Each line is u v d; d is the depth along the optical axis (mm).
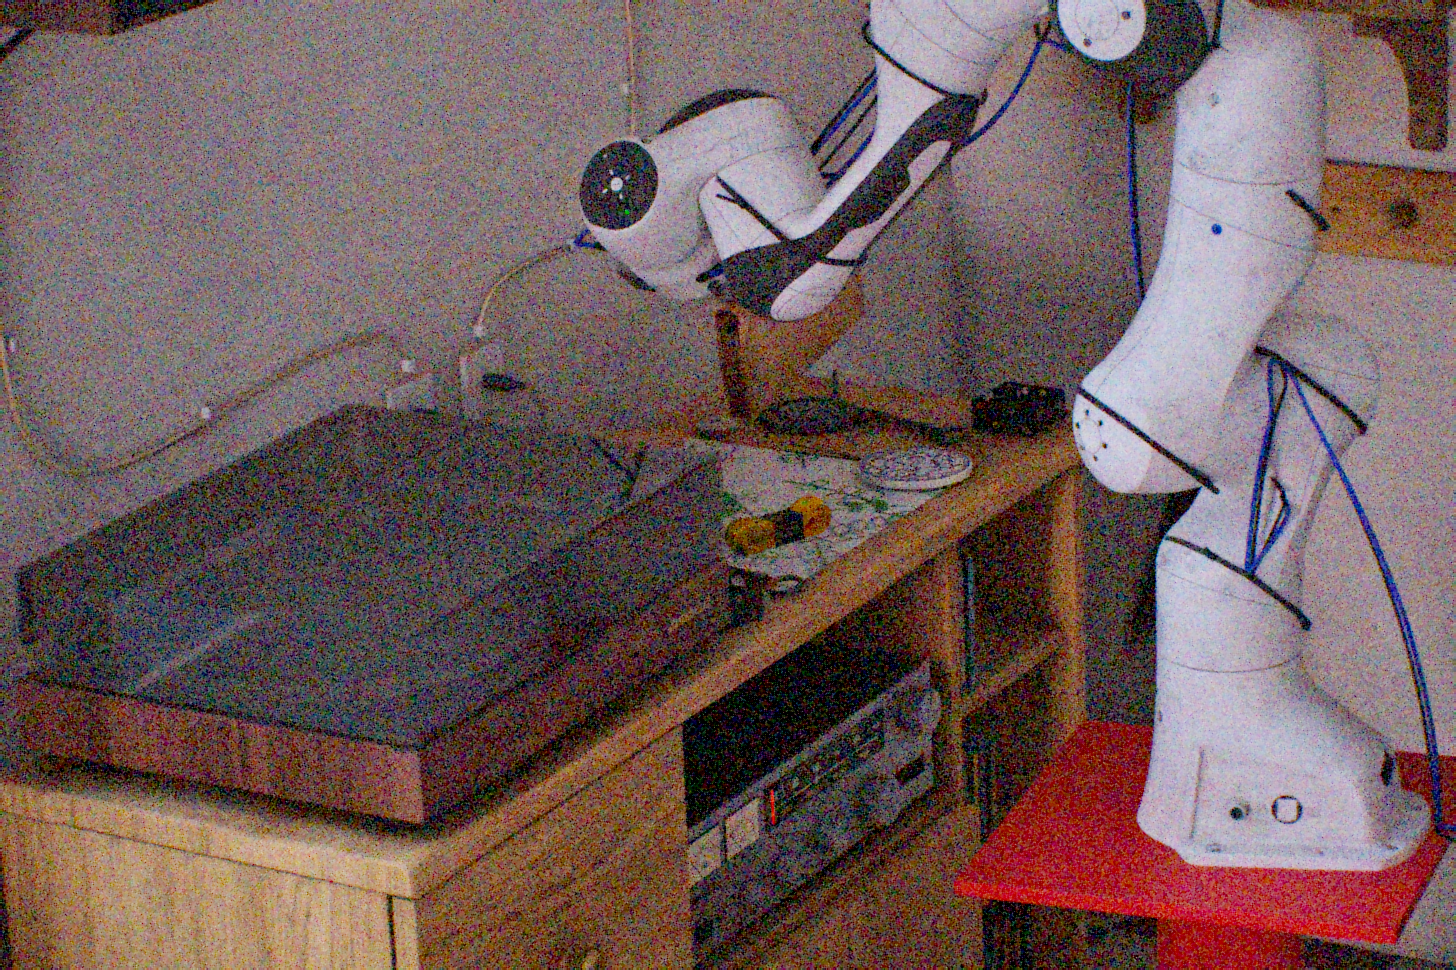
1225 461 3146
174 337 3308
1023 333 4433
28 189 3132
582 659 3072
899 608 3647
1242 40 3048
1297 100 3052
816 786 3468
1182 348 3111
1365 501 4287
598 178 3282
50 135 3147
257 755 2968
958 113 3175
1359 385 3196
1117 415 3110
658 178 3261
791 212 3259
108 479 3258
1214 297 3103
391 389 3572
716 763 3431
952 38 3144
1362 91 4161
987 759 3756
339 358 3505
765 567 3442
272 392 3430
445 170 3607
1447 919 4358
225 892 2998
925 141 3180
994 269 4429
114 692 3028
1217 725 3217
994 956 3828
